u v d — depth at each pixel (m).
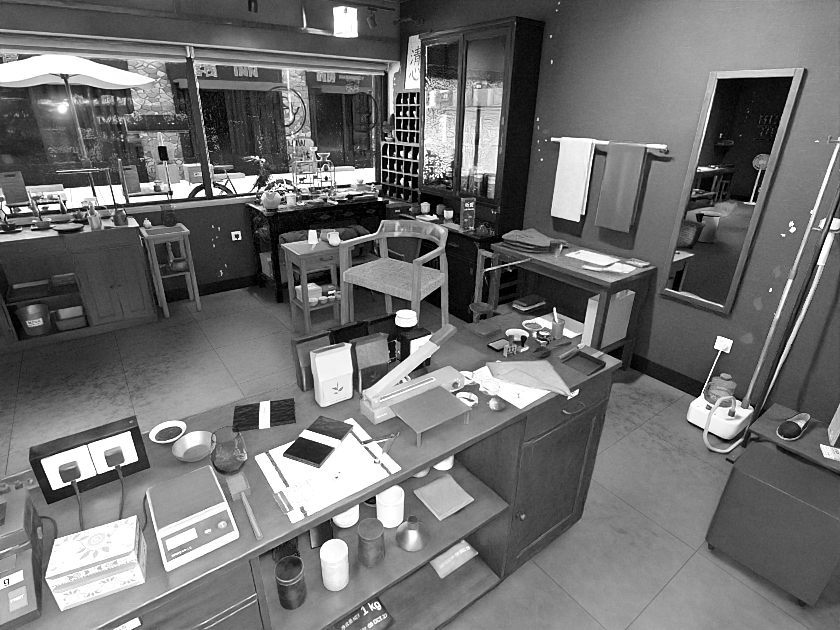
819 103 2.133
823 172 2.179
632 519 2.039
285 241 3.840
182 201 4.118
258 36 3.793
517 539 1.645
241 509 1.002
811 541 1.568
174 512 0.931
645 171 2.879
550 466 1.619
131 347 3.450
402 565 1.316
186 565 0.874
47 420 2.620
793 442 2.206
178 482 1.007
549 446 1.562
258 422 1.265
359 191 4.675
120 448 1.030
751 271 2.526
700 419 2.610
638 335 3.175
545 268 3.054
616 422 2.691
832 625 1.603
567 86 3.182
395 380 1.293
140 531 0.880
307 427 1.269
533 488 1.598
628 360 3.203
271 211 3.999
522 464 1.477
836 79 2.065
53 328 3.531
